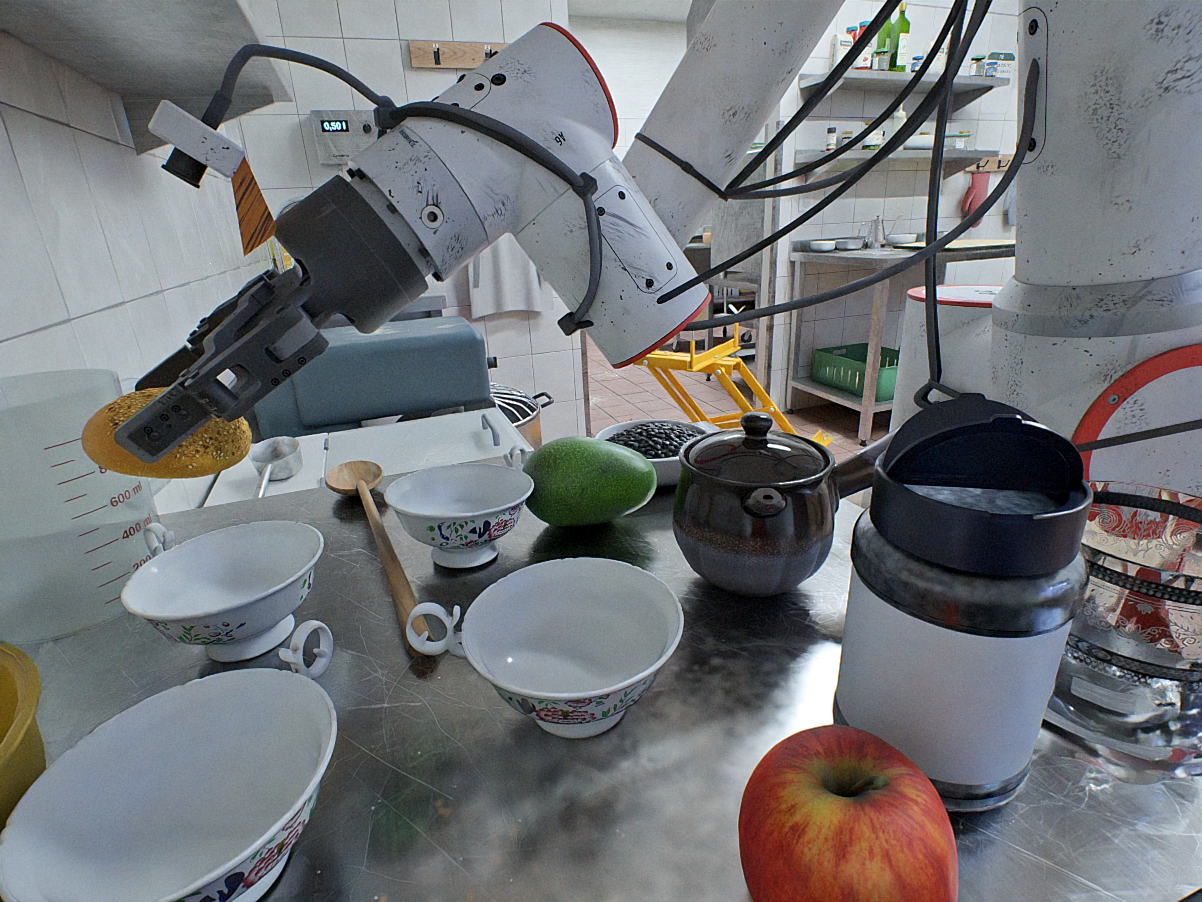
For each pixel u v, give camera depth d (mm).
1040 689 205
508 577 305
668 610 281
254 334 268
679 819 233
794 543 325
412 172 306
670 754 261
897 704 220
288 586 316
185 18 701
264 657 333
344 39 2202
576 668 287
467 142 312
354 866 220
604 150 342
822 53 2856
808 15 389
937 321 433
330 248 300
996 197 312
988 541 187
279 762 239
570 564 318
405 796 247
